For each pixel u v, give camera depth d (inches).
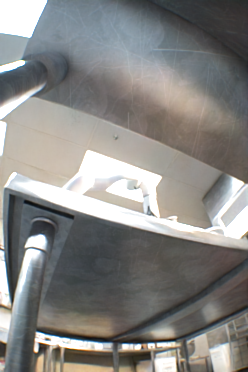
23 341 7.32
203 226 157.06
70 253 19.18
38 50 9.35
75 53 9.73
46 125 104.13
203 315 37.75
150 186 42.86
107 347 86.04
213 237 18.31
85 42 9.39
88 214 14.31
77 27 8.79
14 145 109.43
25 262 11.65
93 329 39.64
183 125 12.59
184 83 10.98
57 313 31.86
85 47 9.57
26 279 10.57
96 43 9.47
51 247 13.64
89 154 115.68
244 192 102.54
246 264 22.00
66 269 21.10
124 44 9.58
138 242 18.38
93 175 41.14
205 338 125.78
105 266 20.72
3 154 111.97
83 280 22.70
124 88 11.14
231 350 77.41
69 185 36.78
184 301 29.33
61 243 16.50
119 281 22.98
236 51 9.10
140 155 117.73
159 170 124.12
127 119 12.28
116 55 9.96
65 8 7.97
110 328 38.81
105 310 29.88
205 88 11.12
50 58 7.82
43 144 110.57
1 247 126.14
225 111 11.98
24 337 7.55
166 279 23.35
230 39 7.74
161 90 11.25
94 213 14.59
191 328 46.59
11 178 13.48
